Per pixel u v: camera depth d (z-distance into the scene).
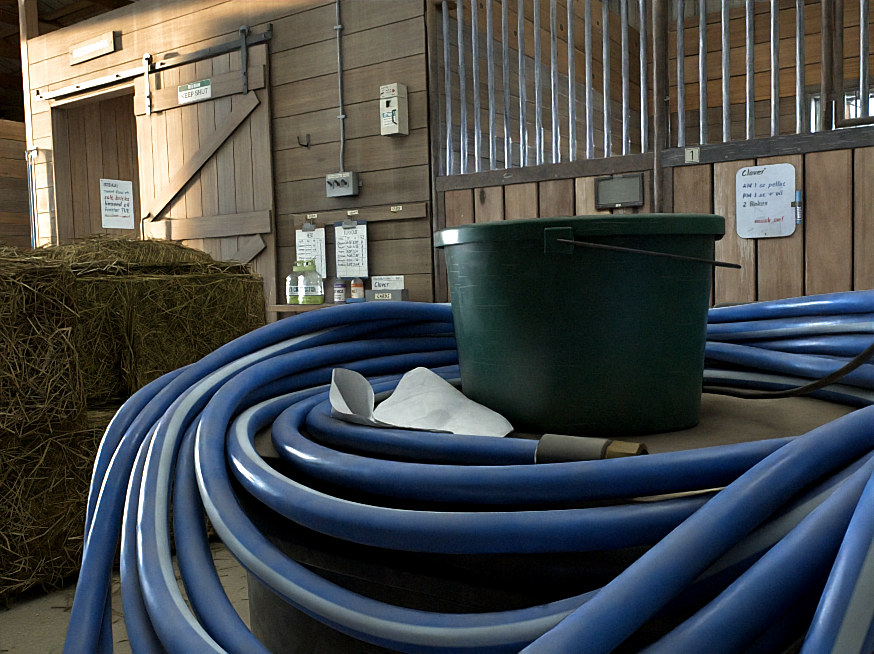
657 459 0.459
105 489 0.693
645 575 0.383
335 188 4.203
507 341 0.739
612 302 0.696
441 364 1.087
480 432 0.708
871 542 0.339
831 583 0.344
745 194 3.055
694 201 3.175
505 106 3.688
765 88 6.293
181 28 4.881
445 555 0.496
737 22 6.376
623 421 0.714
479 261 0.749
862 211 2.846
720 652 0.359
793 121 6.197
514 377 0.741
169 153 4.965
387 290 3.849
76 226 6.120
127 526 0.628
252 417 0.741
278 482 0.553
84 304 2.107
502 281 0.731
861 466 0.425
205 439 0.654
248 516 0.616
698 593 0.408
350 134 4.198
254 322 2.523
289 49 4.403
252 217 4.569
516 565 0.472
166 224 5.000
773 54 2.980
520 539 0.449
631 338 0.702
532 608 0.434
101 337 2.143
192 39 4.832
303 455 0.600
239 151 4.618
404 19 3.959
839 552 0.350
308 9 4.302
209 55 4.759
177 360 2.151
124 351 2.092
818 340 0.921
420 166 3.965
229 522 0.560
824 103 2.879
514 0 4.673
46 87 5.731
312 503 0.518
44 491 1.795
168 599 0.526
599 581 0.451
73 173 6.096
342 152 4.199
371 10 4.068
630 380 0.708
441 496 0.501
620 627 0.370
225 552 2.080
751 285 3.074
